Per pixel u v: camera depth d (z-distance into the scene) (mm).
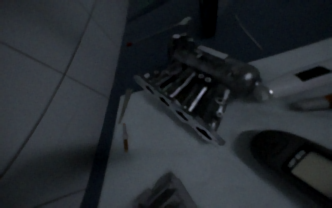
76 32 369
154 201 192
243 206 161
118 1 641
